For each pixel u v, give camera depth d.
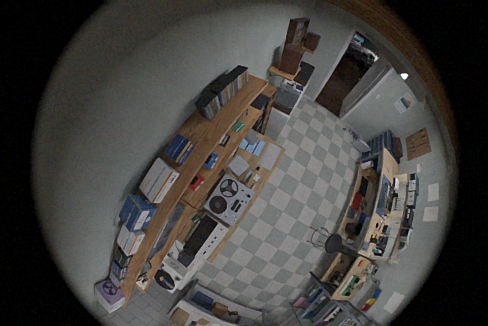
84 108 0.134
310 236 1.876
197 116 0.625
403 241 0.600
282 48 1.035
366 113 1.793
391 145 1.375
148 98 0.347
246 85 0.686
